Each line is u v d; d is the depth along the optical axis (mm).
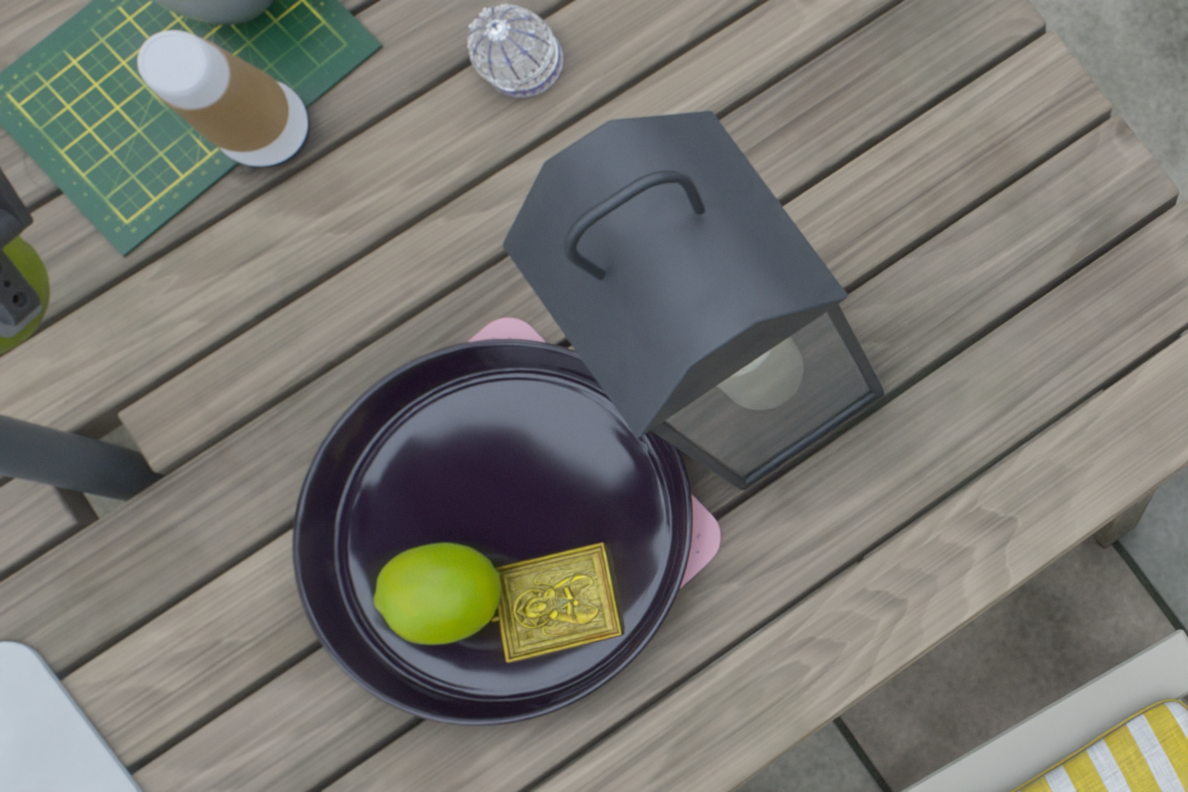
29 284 455
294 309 801
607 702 763
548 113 826
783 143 825
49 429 733
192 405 789
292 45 827
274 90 774
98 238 806
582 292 579
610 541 775
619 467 783
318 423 789
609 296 569
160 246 807
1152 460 795
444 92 827
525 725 760
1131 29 1646
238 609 769
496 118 825
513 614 763
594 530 776
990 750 1042
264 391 791
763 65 834
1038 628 1514
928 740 1490
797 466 790
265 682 774
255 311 800
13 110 816
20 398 788
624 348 574
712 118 612
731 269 565
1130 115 1626
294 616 768
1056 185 824
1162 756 1015
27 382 790
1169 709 1024
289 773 753
